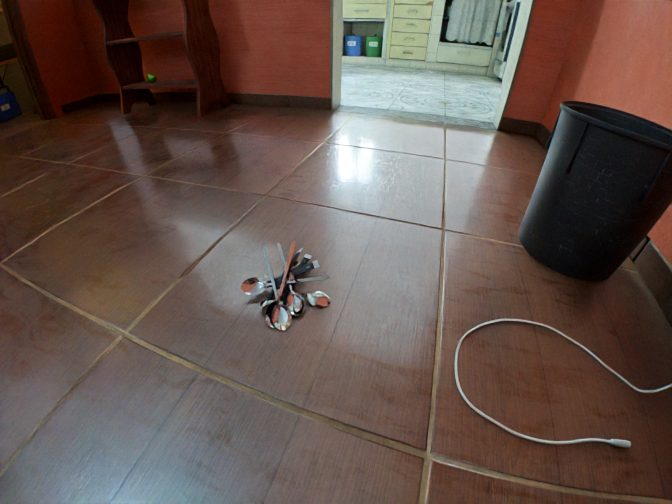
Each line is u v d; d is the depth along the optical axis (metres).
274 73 1.398
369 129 1.156
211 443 0.280
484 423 0.294
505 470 0.255
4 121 1.793
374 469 0.263
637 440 0.256
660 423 0.264
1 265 0.494
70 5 1.451
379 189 0.729
